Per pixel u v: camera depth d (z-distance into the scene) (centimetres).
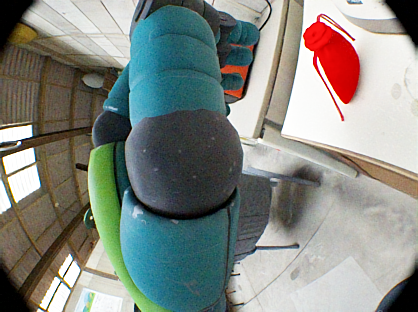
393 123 5.8
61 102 119.6
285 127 23.3
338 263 43.7
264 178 57.9
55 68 88.1
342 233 49.4
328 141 14.2
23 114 62.1
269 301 74.1
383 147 7.0
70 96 134.8
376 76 6.9
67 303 48.6
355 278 30.2
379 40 5.0
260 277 97.2
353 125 10.6
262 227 57.3
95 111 217.0
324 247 56.9
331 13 10.3
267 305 73.4
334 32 7.1
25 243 56.3
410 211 17.4
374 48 6.1
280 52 23.9
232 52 6.5
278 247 74.1
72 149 156.8
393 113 5.7
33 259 60.1
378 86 6.9
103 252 135.0
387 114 6.4
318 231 65.5
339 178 61.4
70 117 142.3
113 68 124.1
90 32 47.6
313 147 34.0
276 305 66.1
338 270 41.6
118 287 100.1
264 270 96.8
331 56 8.0
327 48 7.8
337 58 7.9
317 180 77.7
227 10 33.8
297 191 93.3
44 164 99.9
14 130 53.9
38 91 74.7
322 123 15.3
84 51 74.1
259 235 58.8
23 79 48.2
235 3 29.0
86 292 73.3
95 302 69.0
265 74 25.8
